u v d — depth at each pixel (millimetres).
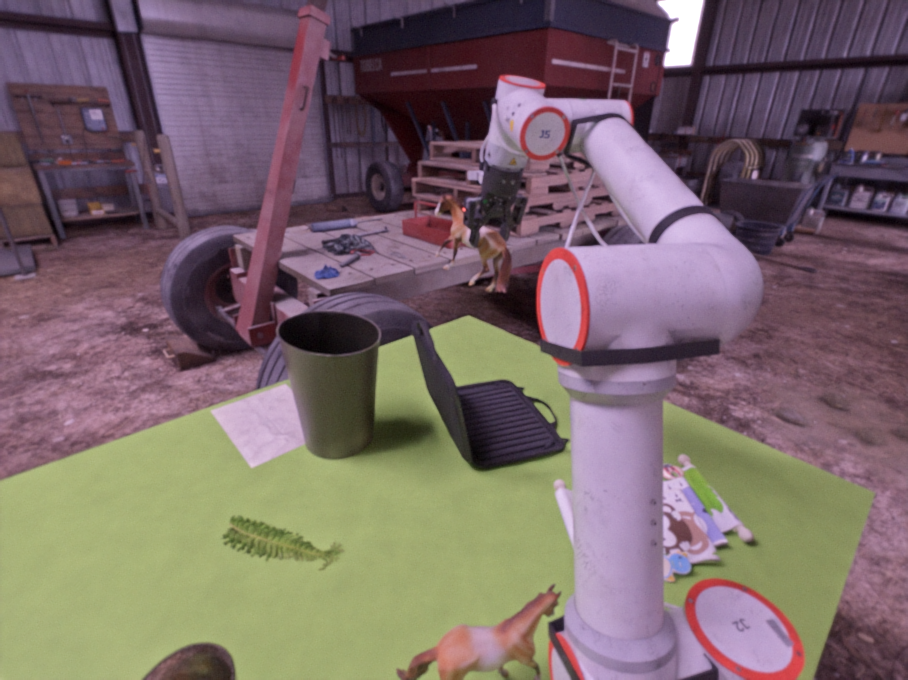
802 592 791
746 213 6103
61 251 5185
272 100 7304
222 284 2977
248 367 2889
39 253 5097
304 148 7865
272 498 964
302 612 744
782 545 879
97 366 2867
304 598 766
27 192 5076
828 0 7571
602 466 443
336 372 943
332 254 2384
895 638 1432
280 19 6675
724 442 1160
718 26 8788
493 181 849
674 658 464
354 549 854
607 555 451
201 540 866
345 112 8392
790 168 7877
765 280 4685
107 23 5785
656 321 412
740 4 8448
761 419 2480
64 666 665
